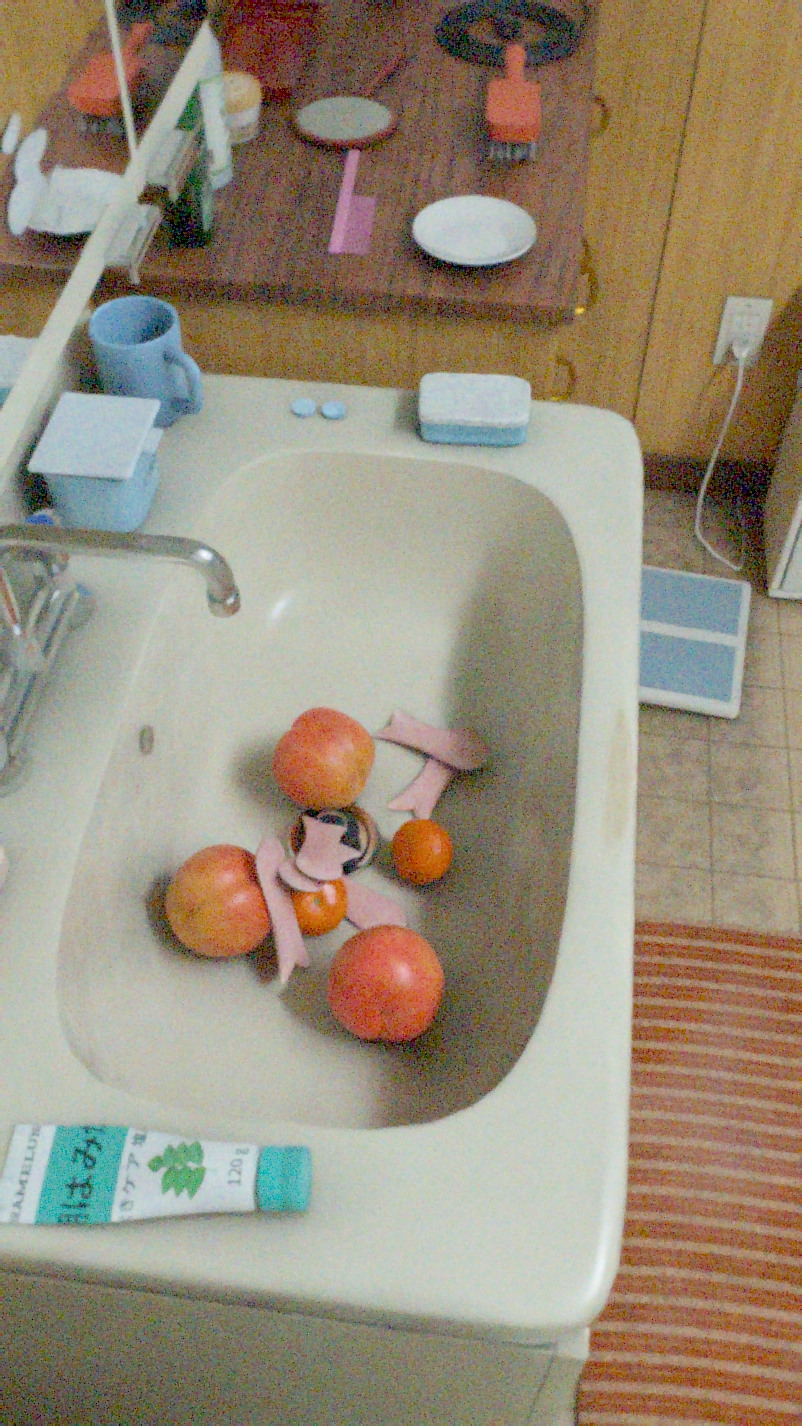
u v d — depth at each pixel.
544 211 1.246
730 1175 1.553
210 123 1.219
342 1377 0.818
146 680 0.980
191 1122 0.742
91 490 1.005
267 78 1.411
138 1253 0.696
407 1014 0.896
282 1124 0.742
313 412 1.147
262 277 1.174
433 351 1.217
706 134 1.850
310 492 1.150
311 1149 0.731
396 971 0.891
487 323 1.186
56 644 0.947
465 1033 0.943
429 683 1.160
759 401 2.188
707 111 1.825
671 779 1.938
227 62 1.435
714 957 1.738
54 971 0.806
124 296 1.215
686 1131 1.587
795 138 1.838
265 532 1.161
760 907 1.798
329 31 1.494
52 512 0.944
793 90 1.787
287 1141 0.735
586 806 0.882
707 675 2.024
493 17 1.518
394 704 1.146
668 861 1.846
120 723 0.932
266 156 1.312
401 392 1.169
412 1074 0.924
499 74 1.426
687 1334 1.441
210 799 1.074
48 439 1.014
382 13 1.524
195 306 1.213
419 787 1.080
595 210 1.962
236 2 1.501
